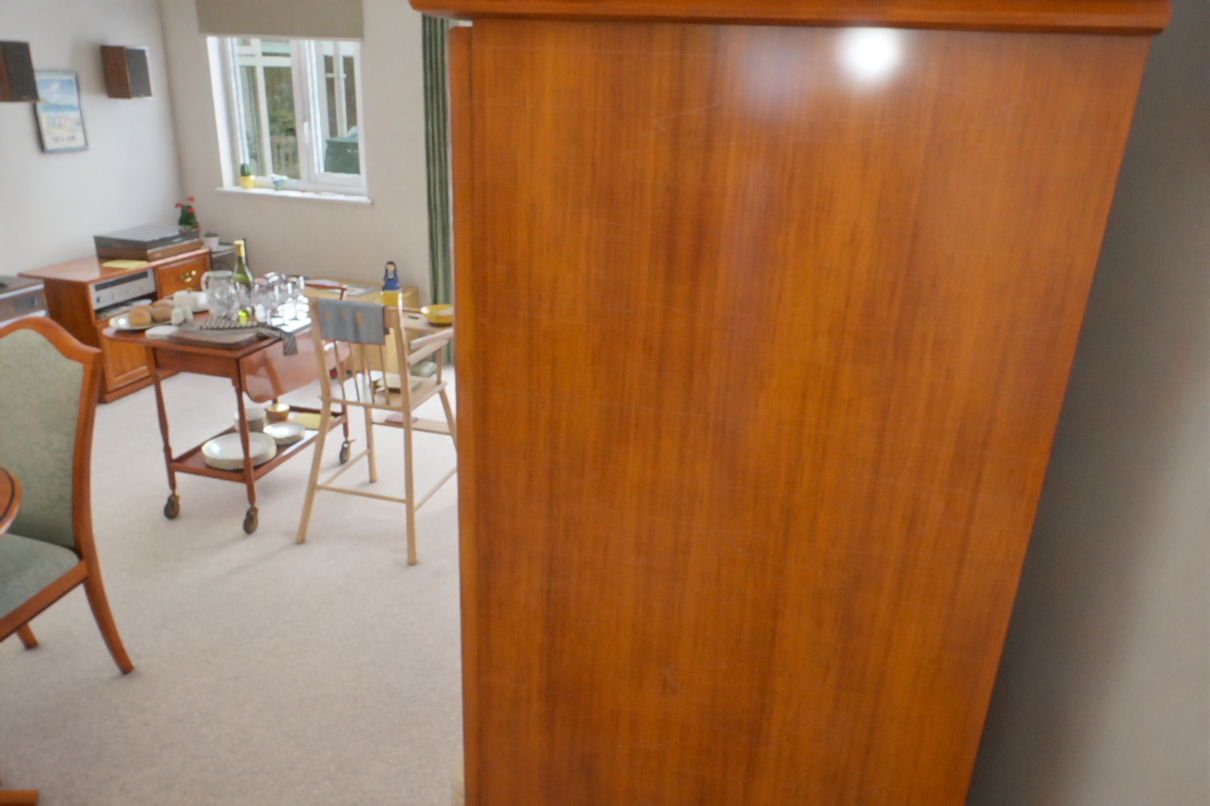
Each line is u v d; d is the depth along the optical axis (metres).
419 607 2.963
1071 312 0.488
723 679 0.633
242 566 3.160
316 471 3.281
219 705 2.480
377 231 5.263
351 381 3.396
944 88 0.468
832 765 0.633
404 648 2.752
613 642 0.648
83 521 2.355
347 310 3.021
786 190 0.507
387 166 5.104
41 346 2.306
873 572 0.573
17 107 4.361
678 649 0.635
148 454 4.010
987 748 0.895
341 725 2.424
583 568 0.633
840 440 0.549
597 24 0.504
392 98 4.957
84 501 2.346
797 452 0.559
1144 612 0.552
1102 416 0.680
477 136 0.546
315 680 2.595
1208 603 0.470
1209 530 0.480
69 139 4.655
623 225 0.540
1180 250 0.571
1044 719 0.723
